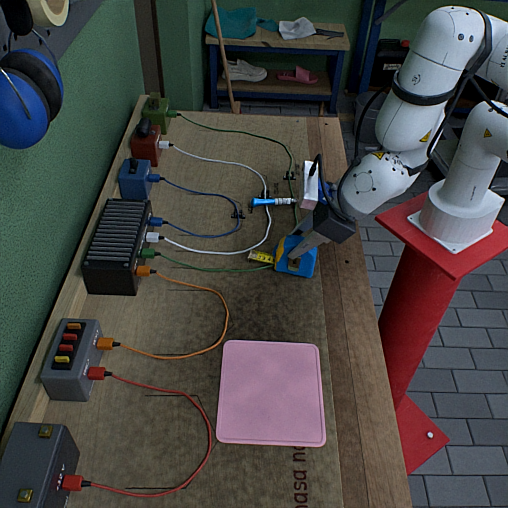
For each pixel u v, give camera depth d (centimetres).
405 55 307.6
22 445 61.7
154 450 71.6
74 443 67.8
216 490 67.9
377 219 106.2
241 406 76.7
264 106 327.3
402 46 309.9
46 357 76.8
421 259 105.4
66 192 93.8
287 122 139.4
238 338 85.9
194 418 75.2
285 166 124.0
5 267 71.8
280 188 117.4
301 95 315.8
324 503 67.2
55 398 75.9
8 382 74.2
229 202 112.9
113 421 74.5
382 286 215.8
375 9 270.4
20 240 76.1
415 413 172.2
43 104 59.6
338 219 81.3
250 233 105.5
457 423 171.4
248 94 316.3
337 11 310.6
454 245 99.8
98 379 75.3
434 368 187.6
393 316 121.1
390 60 309.2
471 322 203.3
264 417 75.5
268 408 76.6
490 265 227.5
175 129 134.5
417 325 118.2
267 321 88.8
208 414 75.8
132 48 137.7
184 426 74.3
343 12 310.9
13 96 56.1
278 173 121.7
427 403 176.5
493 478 158.0
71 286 87.3
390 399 80.0
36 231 81.6
